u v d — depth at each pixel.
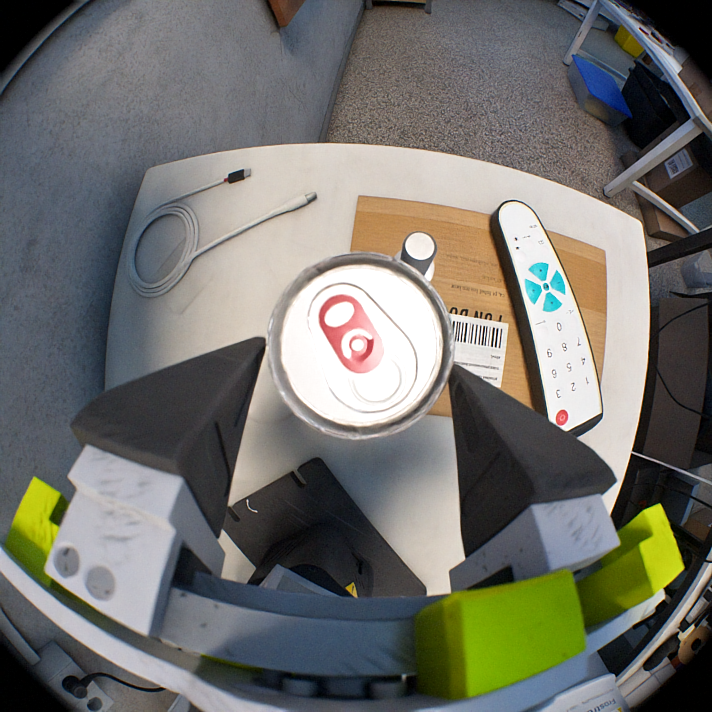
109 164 0.210
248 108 0.445
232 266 0.245
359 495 0.238
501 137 0.907
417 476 0.232
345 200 0.233
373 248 0.228
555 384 0.194
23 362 0.159
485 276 0.219
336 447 0.239
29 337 0.165
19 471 0.142
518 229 0.196
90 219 0.215
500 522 0.053
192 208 0.249
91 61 0.095
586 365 0.191
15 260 0.130
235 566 0.253
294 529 0.234
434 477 0.231
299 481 0.240
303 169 0.236
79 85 0.105
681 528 0.717
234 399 0.067
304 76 0.628
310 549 0.193
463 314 0.222
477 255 0.219
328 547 0.200
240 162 0.243
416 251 0.160
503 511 0.053
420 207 0.223
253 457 0.246
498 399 0.077
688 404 0.568
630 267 0.205
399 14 0.913
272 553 0.217
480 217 0.218
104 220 0.236
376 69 0.948
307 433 0.241
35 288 0.164
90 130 0.159
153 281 0.254
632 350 0.207
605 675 0.183
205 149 0.376
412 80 0.934
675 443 0.596
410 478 0.233
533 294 0.195
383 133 0.958
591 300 0.208
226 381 0.063
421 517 0.233
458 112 0.921
